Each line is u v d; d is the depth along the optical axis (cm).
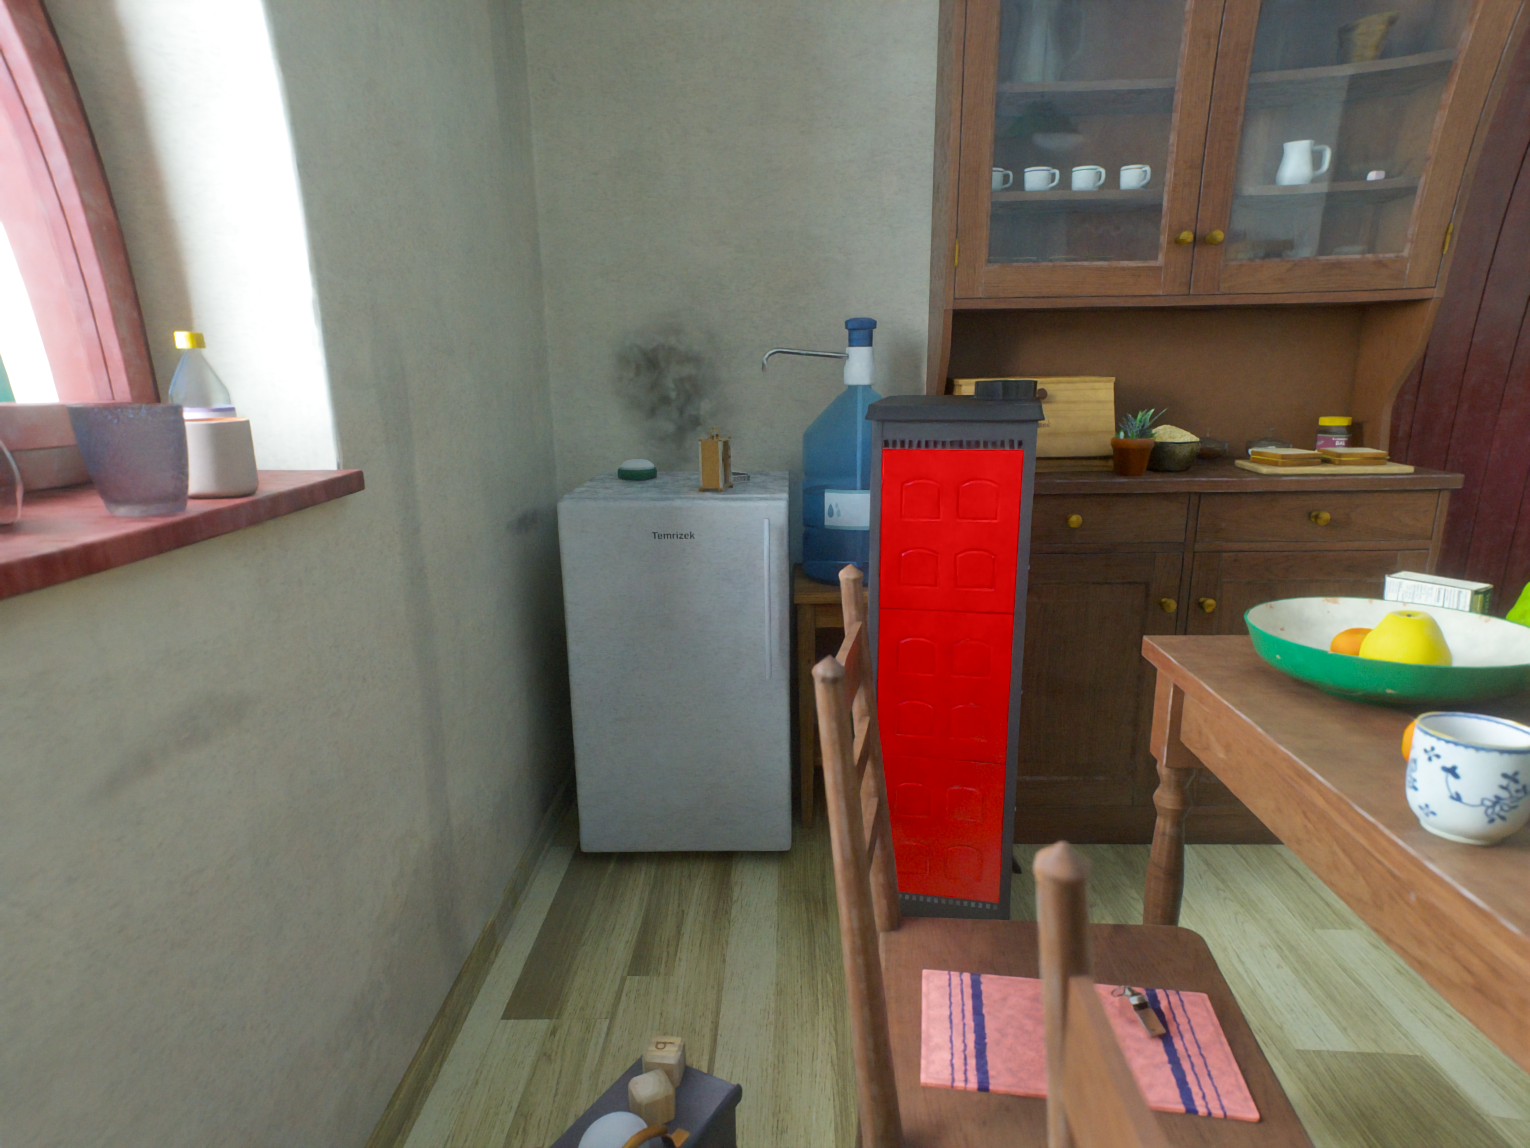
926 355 244.2
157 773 95.2
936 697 177.2
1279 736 99.9
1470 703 101.8
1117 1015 104.4
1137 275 213.7
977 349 241.5
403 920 153.8
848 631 106.7
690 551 204.9
